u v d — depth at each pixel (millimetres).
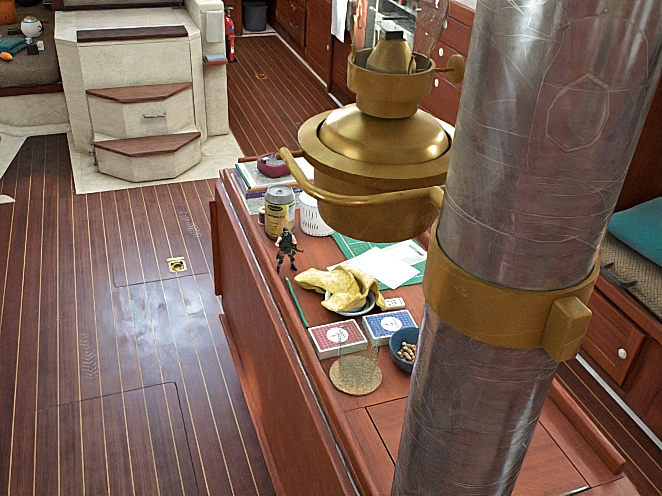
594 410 1992
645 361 1911
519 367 301
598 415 1975
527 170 245
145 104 3038
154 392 1966
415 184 391
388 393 1027
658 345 1853
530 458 932
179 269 2508
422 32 2875
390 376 1059
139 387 1980
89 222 2756
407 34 3115
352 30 3692
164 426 1859
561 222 254
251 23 5296
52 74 3346
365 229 424
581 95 224
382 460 918
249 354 1508
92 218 2784
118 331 2188
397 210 412
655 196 2236
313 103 4045
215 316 2280
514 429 329
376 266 1314
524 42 223
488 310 282
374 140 397
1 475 1692
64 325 2200
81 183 3033
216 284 1799
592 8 207
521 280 272
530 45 222
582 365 2160
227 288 1691
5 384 1961
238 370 1632
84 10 3391
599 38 212
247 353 1534
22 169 3128
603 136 234
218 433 1848
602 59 216
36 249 2568
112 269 2484
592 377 2114
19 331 2162
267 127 3695
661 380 1861
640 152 2083
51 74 3342
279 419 1271
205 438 1831
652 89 234
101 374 2017
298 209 1498
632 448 1873
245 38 5169
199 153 3245
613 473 914
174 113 3160
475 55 247
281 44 5077
